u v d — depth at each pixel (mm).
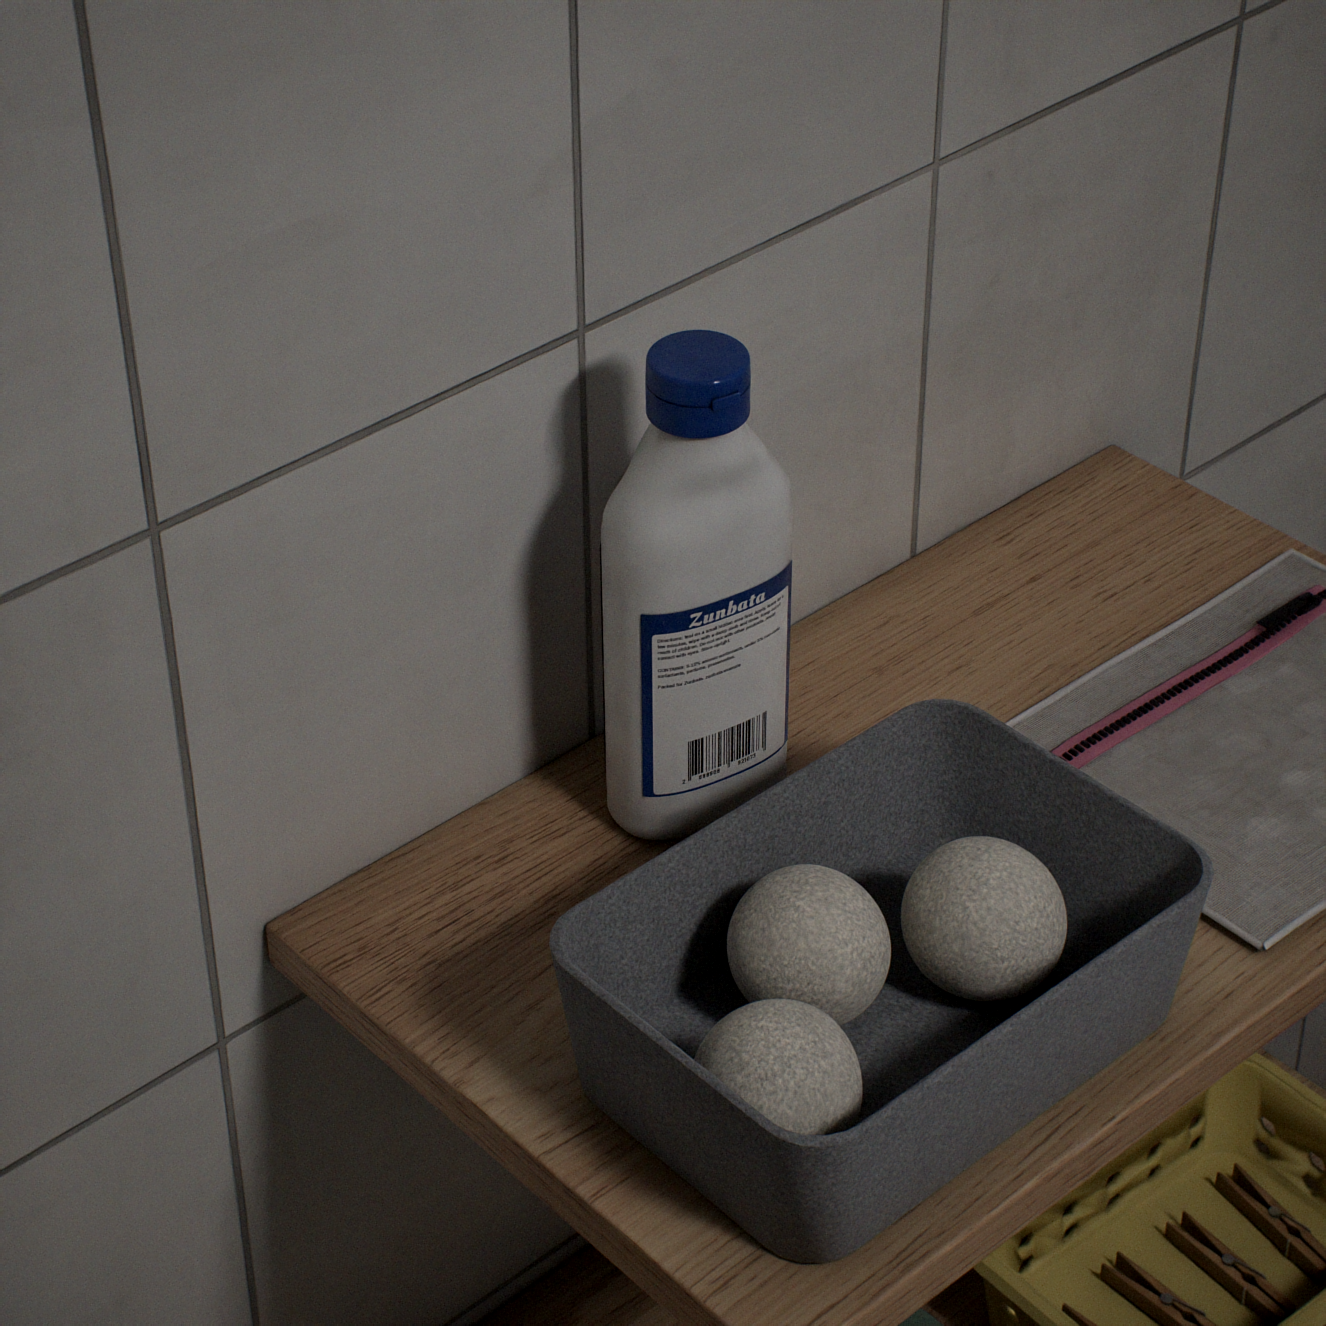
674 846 1090
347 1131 1264
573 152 1089
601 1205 1043
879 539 1338
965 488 1367
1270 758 1229
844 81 1177
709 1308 1007
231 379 1024
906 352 1287
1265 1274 1411
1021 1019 1017
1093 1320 1389
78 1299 1192
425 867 1188
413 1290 1353
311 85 989
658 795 1180
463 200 1061
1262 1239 1429
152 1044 1153
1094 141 1312
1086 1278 1409
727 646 1149
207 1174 1212
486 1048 1106
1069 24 1261
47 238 944
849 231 1222
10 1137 1122
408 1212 1322
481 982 1134
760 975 1073
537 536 1173
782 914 1071
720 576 1127
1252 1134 1460
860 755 1143
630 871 1185
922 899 1092
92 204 950
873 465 1309
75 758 1055
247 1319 1276
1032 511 1388
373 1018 1121
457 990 1131
